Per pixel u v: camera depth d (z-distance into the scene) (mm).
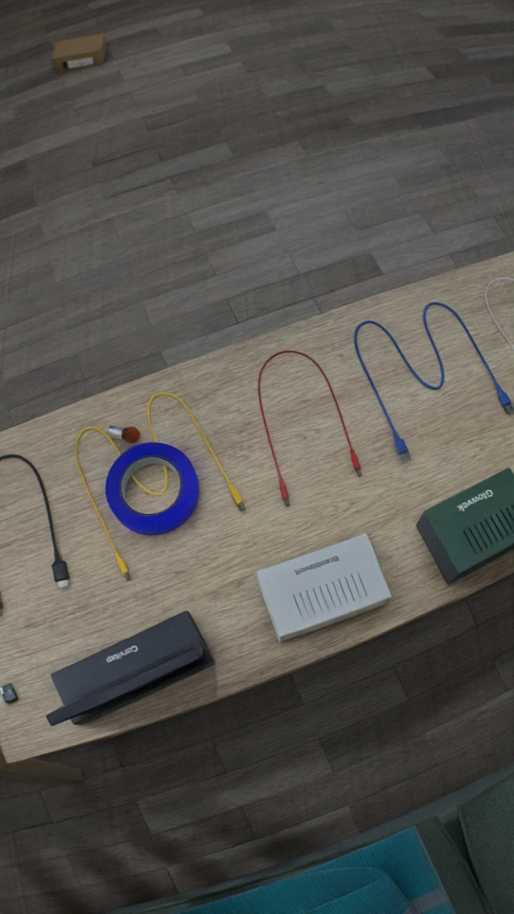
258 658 828
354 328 1013
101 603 859
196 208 1660
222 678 818
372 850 695
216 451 940
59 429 960
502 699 1176
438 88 1855
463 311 1022
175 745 1165
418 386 972
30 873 1049
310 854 940
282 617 802
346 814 1102
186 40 1987
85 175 1729
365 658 1223
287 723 1178
